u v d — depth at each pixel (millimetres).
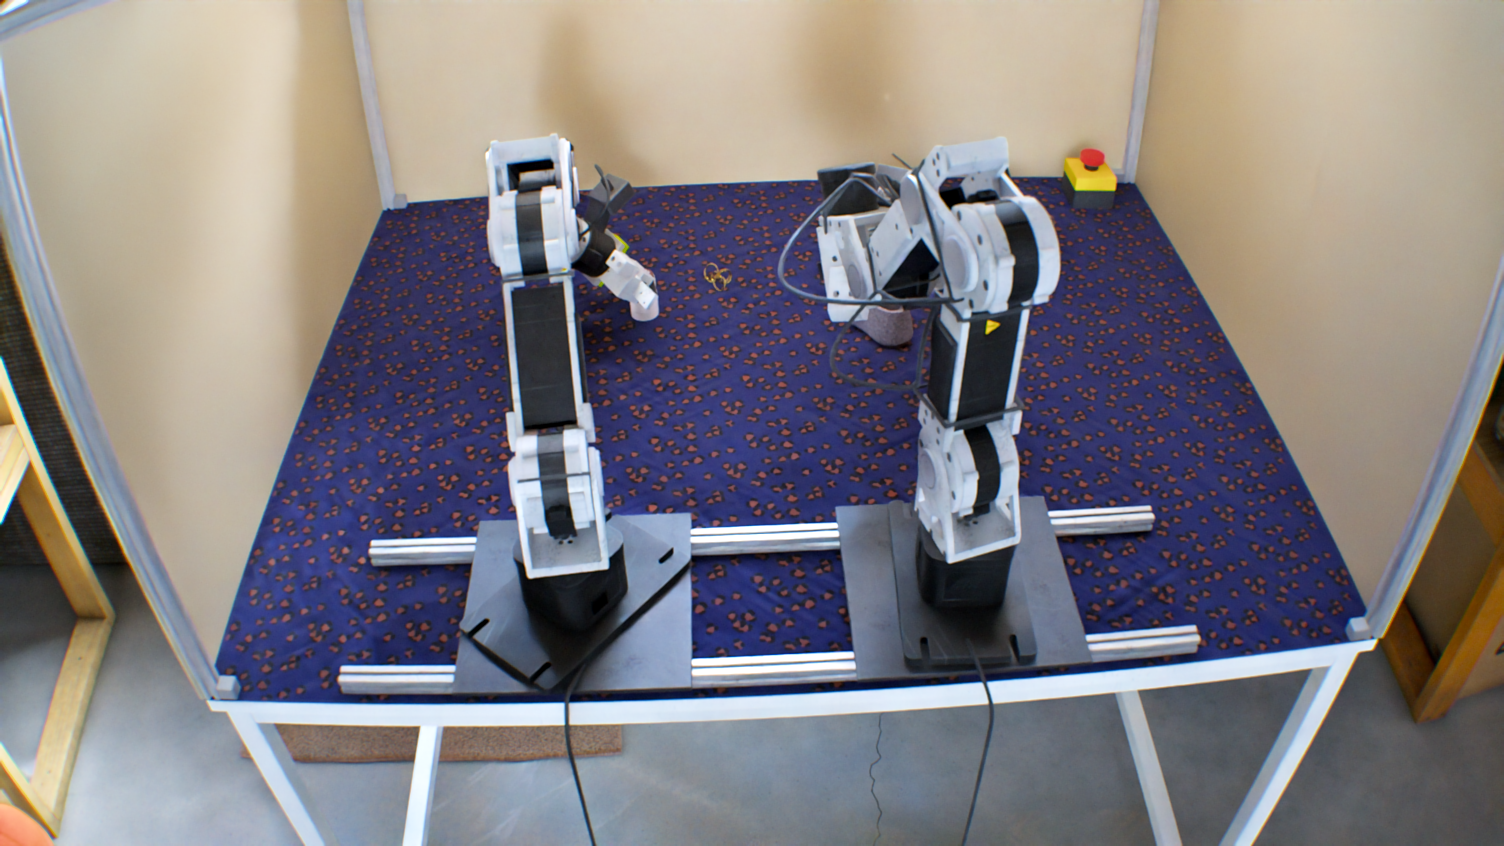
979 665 1059
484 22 1630
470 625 1105
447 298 1599
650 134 1772
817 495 1293
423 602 1175
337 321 1564
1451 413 933
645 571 1159
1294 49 1219
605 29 1654
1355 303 1147
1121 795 1981
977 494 1042
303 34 1392
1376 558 1120
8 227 708
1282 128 1283
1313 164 1214
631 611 1120
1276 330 1356
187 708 2115
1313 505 1266
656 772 2045
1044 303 1574
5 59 666
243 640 1129
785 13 1655
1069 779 2014
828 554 1225
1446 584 2095
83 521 2310
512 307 1069
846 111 1765
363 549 1232
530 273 1068
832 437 1366
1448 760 1963
